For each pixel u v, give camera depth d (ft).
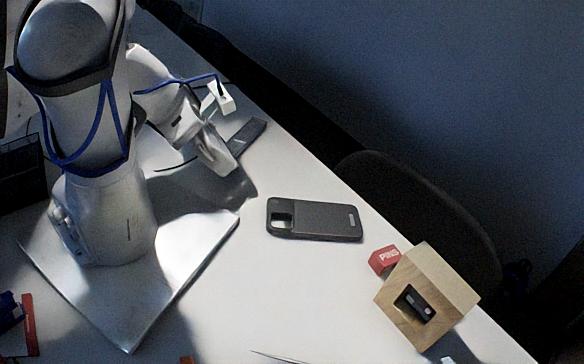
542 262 4.317
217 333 1.315
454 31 4.756
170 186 1.895
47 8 0.548
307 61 7.901
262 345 1.317
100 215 1.236
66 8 0.573
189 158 2.195
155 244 1.556
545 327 3.863
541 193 4.203
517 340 4.036
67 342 1.026
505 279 4.425
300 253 1.776
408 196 2.199
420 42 5.356
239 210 1.929
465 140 5.185
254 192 2.072
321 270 1.712
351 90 7.024
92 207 1.201
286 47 8.404
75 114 0.871
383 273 1.739
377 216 2.121
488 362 1.353
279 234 1.833
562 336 3.843
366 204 2.191
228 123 2.618
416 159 6.133
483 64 4.531
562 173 3.838
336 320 1.489
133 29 4.260
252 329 1.371
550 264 4.187
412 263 1.343
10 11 0.643
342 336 1.423
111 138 1.082
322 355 1.329
